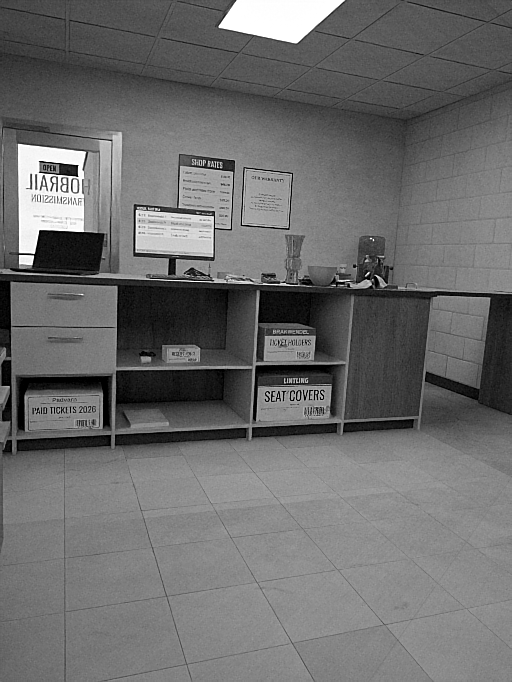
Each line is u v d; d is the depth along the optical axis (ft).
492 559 6.768
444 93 15.425
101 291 9.284
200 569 6.187
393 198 18.729
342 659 4.897
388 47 12.535
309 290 10.530
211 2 10.776
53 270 9.647
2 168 14.603
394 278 19.108
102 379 11.461
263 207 17.215
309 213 17.786
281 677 4.643
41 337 9.080
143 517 7.342
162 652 4.856
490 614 5.670
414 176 18.033
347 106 17.240
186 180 16.287
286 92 16.184
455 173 16.143
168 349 10.305
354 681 4.645
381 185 18.497
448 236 16.425
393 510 7.984
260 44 12.716
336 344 11.576
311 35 12.054
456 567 6.536
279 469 9.319
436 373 16.935
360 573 6.290
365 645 5.095
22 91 14.509
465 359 15.710
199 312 11.931
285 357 10.878
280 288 10.322
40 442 9.562
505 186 14.310
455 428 12.378
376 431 11.809
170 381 11.959
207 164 16.419
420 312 11.593
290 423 10.988
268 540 6.918
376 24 11.327
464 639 5.258
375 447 10.748
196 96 16.018
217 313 12.071
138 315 11.500
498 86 14.550
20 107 14.553
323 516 7.665
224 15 11.207
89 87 15.032
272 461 9.673
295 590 5.891
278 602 5.667
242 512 7.646
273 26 11.584
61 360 9.245
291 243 10.705
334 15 11.033
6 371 10.809
